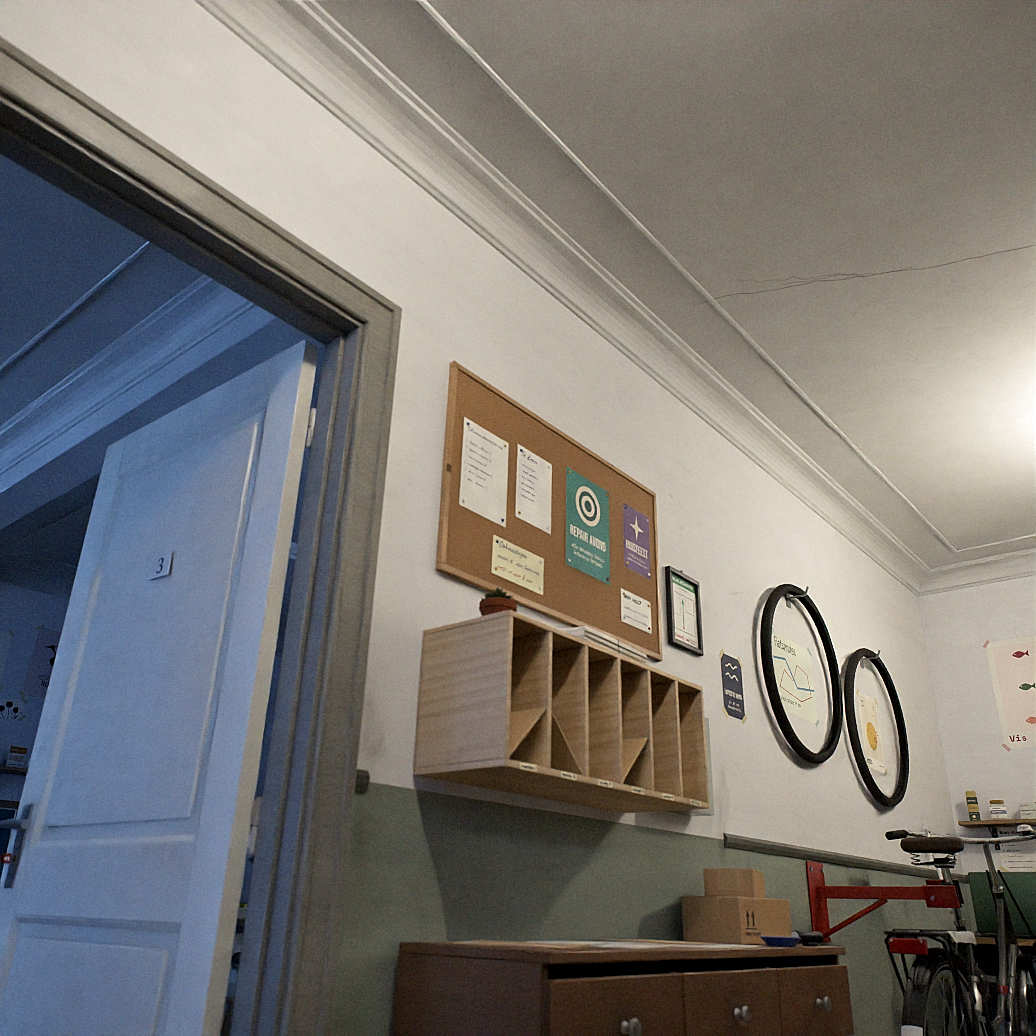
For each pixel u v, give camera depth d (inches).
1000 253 102.78
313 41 79.08
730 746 112.97
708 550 121.86
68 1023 67.74
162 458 91.02
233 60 74.32
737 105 85.16
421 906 67.92
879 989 130.48
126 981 65.00
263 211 72.79
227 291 111.33
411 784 70.12
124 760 75.52
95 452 137.29
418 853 68.96
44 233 104.35
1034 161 90.33
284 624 246.43
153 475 90.61
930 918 154.65
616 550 102.08
